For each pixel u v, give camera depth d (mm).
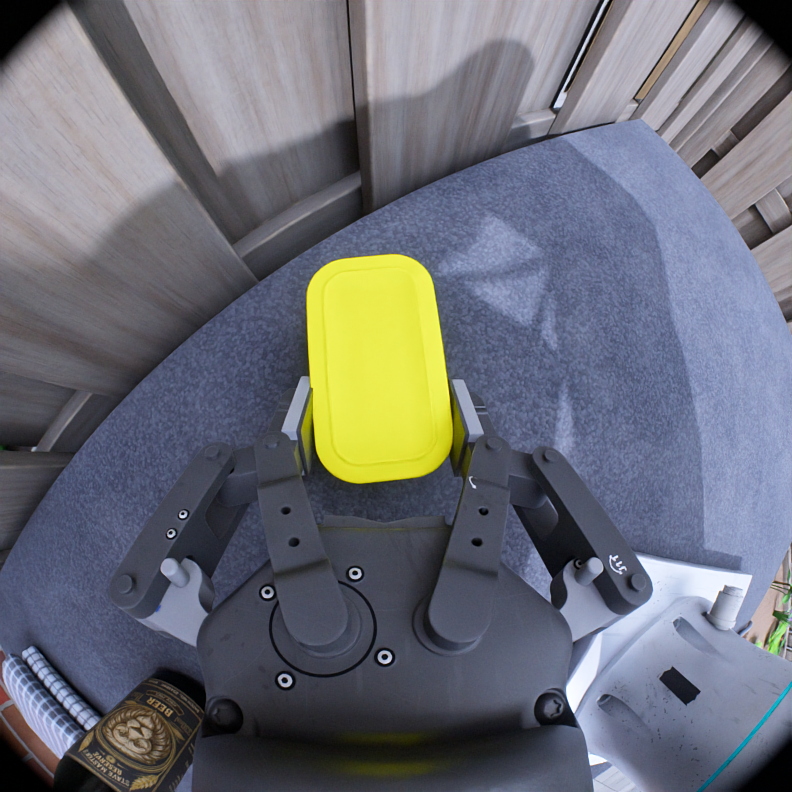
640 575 58
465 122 169
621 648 140
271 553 61
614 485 171
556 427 174
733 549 166
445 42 97
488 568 61
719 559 165
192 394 169
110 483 159
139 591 50
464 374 176
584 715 124
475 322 181
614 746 91
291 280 180
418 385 124
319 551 62
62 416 170
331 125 151
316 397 122
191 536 70
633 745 80
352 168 198
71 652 131
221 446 92
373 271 130
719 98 248
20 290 69
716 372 186
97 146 57
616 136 219
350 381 123
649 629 137
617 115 237
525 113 223
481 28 91
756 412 184
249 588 59
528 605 58
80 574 147
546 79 182
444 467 169
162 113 81
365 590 61
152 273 130
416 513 166
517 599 60
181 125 93
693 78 173
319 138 156
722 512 170
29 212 51
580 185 202
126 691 132
